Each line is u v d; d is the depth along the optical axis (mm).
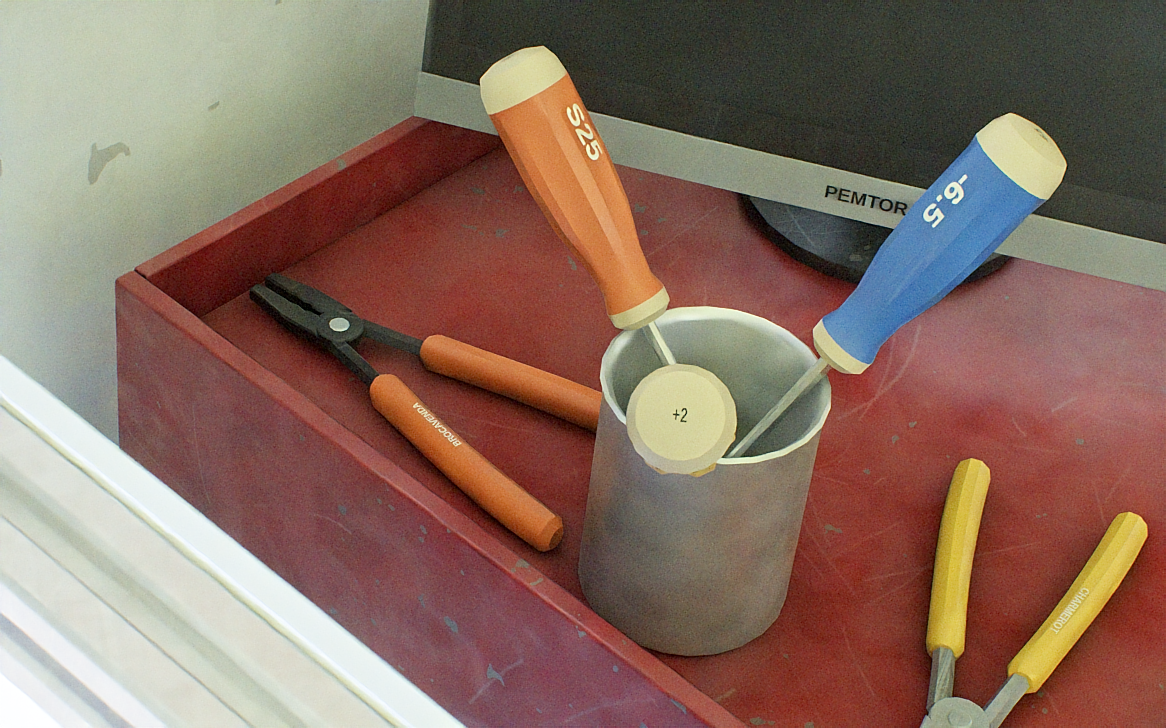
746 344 957
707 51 1056
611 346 933
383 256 1110
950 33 1029
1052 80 1029
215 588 344
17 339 1123
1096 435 1071
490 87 912
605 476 934
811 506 1026
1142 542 1016
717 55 1056
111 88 1085
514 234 1128
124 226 1136
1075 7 1013
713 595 942
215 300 1074
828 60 1046
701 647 960
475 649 975
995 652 980
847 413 1067
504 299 1097
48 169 1082
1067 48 1021
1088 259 1063
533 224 1134
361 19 1185
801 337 1098
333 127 1211
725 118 1070
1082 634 991
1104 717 963
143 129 1113
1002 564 1013
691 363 966
